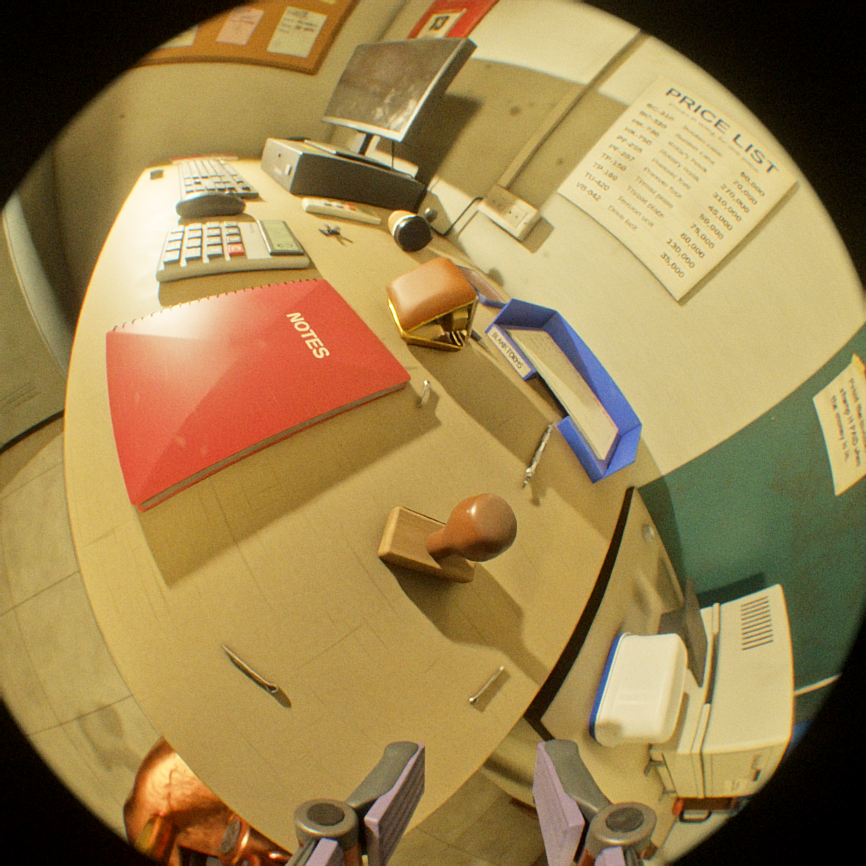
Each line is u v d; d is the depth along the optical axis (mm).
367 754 91
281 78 278
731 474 294
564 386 341
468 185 453
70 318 406
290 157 310
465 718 121
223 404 137
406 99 243
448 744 108
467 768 101
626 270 334
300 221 310
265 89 294
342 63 300
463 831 406
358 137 383
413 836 362
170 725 56
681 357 322
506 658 152
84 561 68
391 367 214
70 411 86
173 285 163
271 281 219
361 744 93
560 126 245
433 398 236
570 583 211
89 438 91
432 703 120
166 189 227
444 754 103
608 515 295
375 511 165
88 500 81
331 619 124
